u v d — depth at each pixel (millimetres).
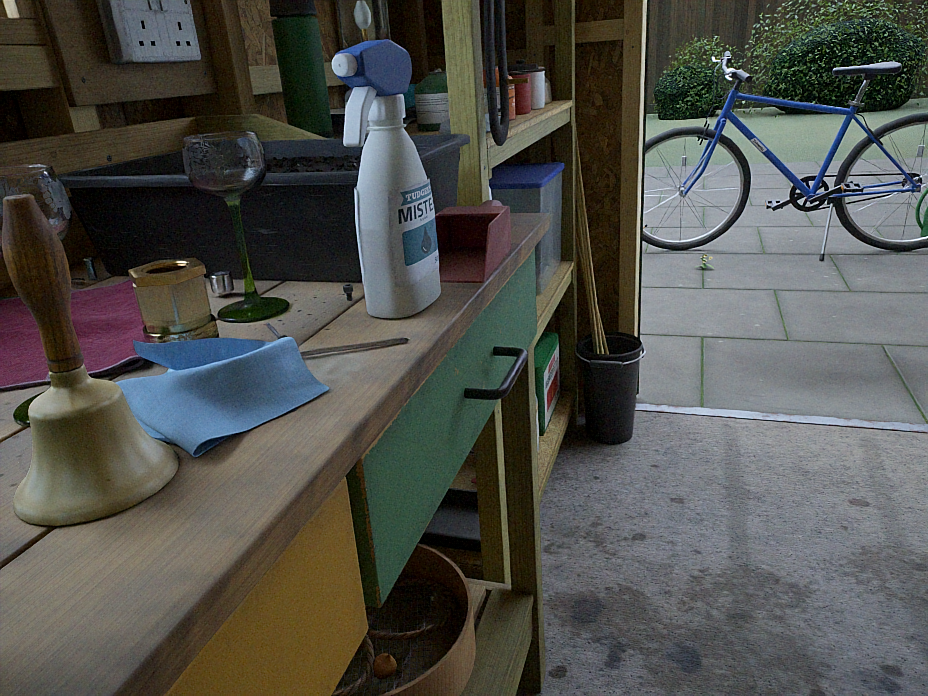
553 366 1962
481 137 1078
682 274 3525
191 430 422
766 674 1292
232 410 458
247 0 1363
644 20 1836
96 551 347
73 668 279
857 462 1897
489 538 1340
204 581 320
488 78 1000
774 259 3649
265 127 1064
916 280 3200
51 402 373
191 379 449
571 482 1894
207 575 324
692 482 1858
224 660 352
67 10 883
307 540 423
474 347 732
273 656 394
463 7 1003
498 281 752
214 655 344
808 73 9452
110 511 373
